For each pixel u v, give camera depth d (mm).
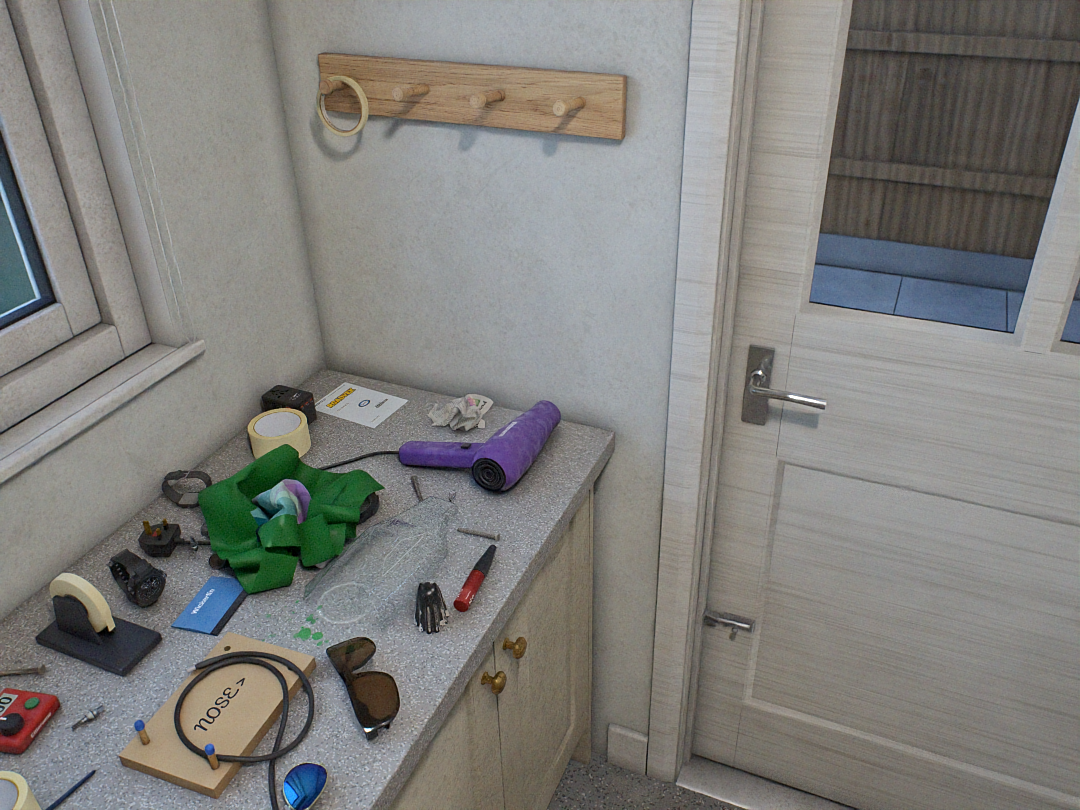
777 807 1980
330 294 1741
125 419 1381
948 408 1446
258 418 1572
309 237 1693
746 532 1724
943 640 1679
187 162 1396
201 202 1439
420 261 1619
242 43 1455
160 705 1116
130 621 1237
